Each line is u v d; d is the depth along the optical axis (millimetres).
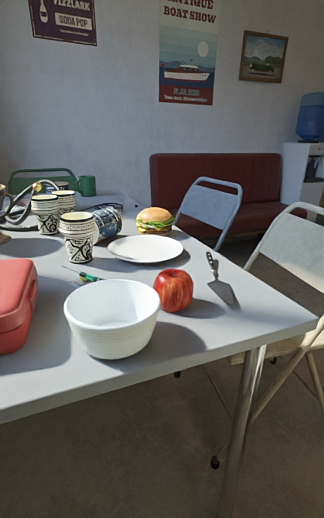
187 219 2194
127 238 854
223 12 2231
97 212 847
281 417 1176
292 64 2607
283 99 2704
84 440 1072
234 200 1428
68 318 396
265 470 989
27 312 453
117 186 2426
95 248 825
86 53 1999
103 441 1070
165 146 2451
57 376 389
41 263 724
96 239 829
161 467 991
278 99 2685
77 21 1915
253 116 2654
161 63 2196
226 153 2566
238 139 2684
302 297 2063
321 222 3178
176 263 739
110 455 1024
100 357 408
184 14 2133
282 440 1087
